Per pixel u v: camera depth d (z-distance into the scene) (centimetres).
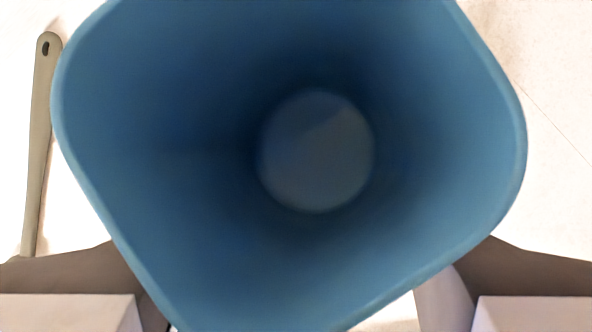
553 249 39.2
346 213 14.4
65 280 7.8
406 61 9.3
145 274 6.9
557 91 38.4
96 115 7.9
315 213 16.1
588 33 38.0
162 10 7.8
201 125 12.1
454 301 8.2
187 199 9.8
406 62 9.3
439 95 8.7
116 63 8.1
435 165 9.7
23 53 39.9
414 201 9.9
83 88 7.5
